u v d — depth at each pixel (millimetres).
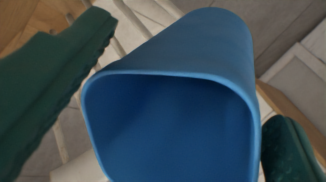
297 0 1554
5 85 53
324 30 1729
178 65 89
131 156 136
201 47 105
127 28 1261
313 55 1793
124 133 136
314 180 87
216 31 124
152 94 160
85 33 82
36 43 67
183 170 133
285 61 1846
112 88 123
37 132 54
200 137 148
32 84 56
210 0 1328
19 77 56
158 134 151
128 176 130
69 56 70
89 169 478
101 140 120
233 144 135
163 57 99
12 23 285
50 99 57
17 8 277
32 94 54
